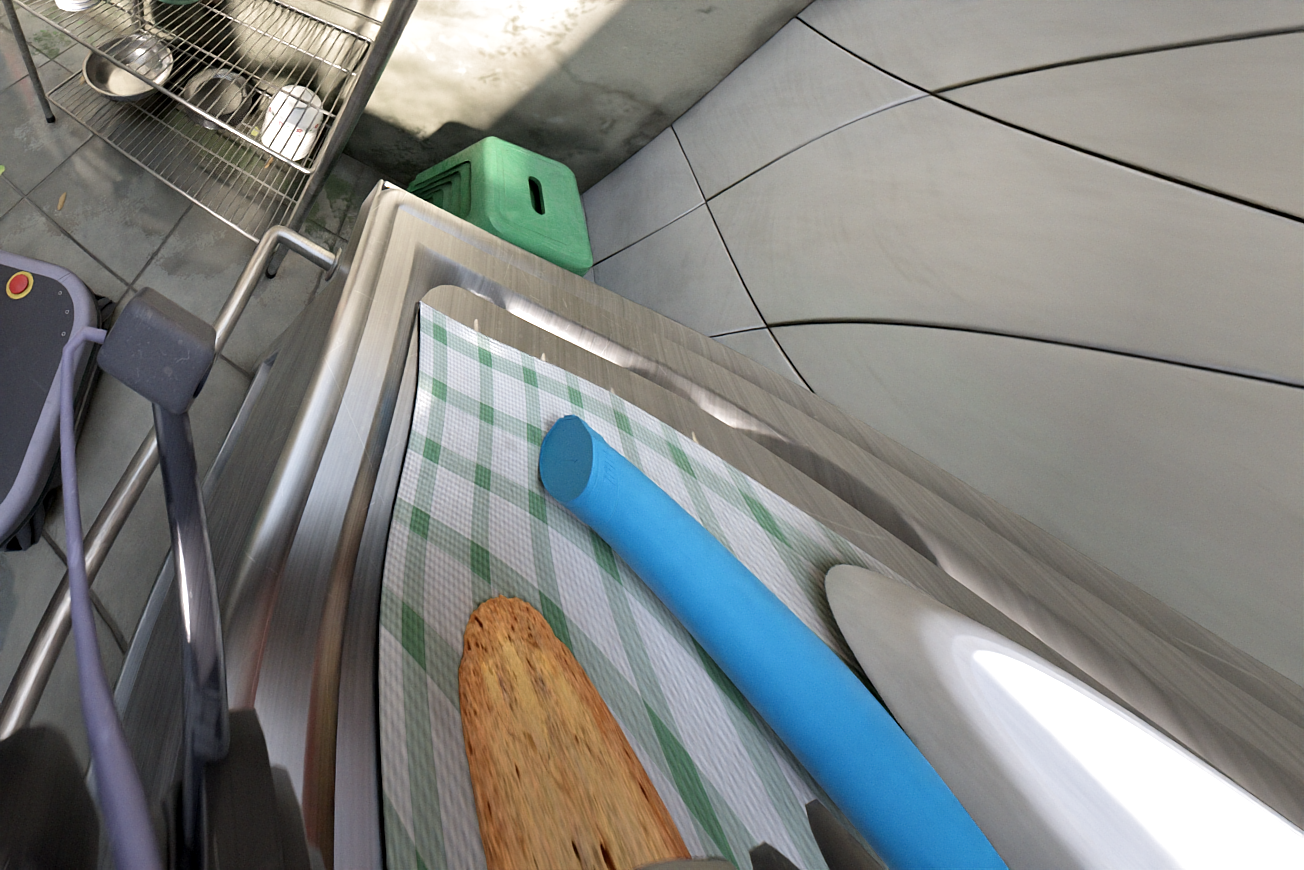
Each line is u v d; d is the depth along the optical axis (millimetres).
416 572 116
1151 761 114
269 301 840
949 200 303
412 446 149
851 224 340
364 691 101
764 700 102
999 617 139
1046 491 257
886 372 298
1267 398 238
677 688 110
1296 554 230
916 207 313
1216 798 113
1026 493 260
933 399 282
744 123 499
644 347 183
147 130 1189
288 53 1111
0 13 1550
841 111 382
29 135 1111
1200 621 237
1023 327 270
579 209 582
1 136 1092
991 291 280
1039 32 307
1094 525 250
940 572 142
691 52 585
